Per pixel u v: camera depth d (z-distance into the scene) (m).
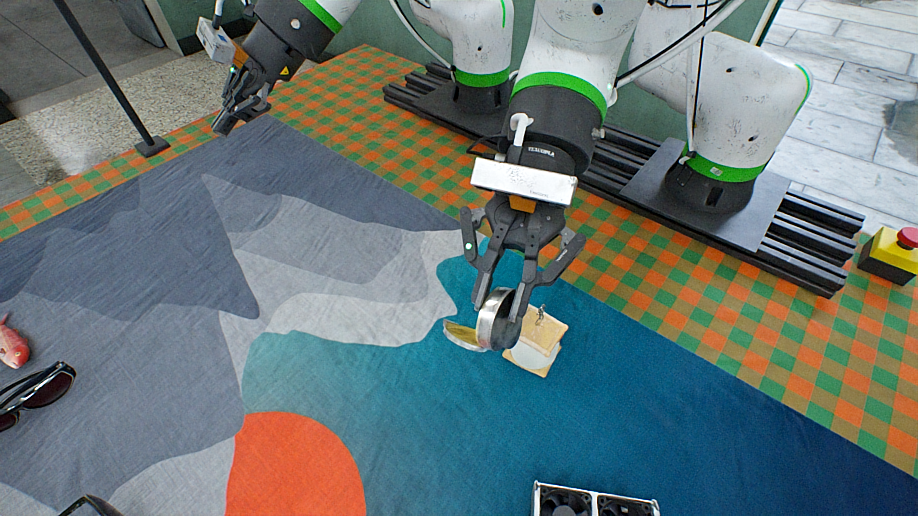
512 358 0.641
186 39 3.199
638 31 0.770
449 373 0.644
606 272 0.767
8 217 0.898
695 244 0.808
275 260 0.801
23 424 0.606
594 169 0.899
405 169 0.979
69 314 0.729
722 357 0.653
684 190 0.807
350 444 0.578
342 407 0.613
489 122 1.017
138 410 0.616
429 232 0.842
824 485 0.534
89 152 2.432
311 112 1.153
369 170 0.979
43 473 0.562
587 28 0.389
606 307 0.717
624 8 0.369
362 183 0.947
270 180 0.960
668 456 0.560
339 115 1.140
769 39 3.237
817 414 0.593
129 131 2.569
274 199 0.917
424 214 0.876
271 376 0.646
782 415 0.592
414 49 2.414
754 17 1.367
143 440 0.588
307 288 0.756
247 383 0.640
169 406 0.619
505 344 0.431
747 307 0.712
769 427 0.582
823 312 0.703
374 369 0.651
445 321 0.473
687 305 0.717
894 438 0.570
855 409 0.597
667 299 0.726
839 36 3.246
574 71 0.420
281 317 0.717
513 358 0.636
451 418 0.599
